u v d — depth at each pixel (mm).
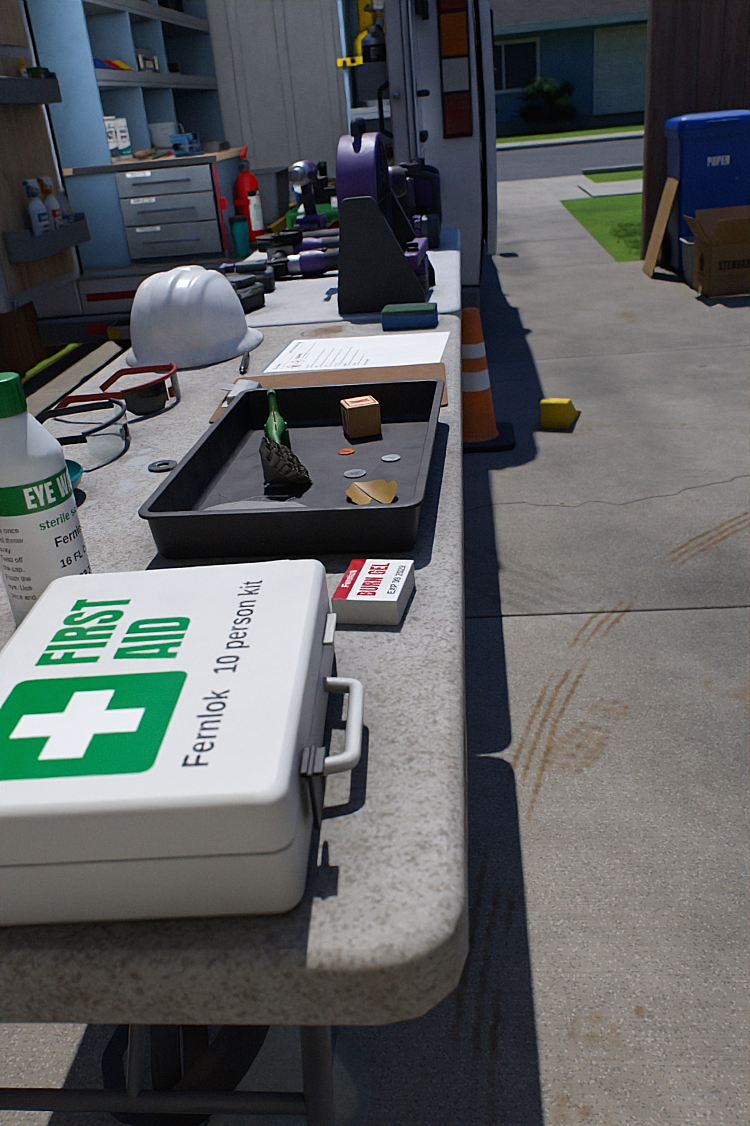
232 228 4342
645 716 1865
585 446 3283
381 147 1883
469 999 1317
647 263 6068
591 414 3594
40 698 550
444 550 862
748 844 1533
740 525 2606
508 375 4190
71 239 3866
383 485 988
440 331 1672
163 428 1287
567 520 2738
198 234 4402
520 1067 1218
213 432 1085
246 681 548
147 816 458
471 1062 1231
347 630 746
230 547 878
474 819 1643
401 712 639
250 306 2002
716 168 5623
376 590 754
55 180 3991
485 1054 1239
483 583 2431
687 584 2332
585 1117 1152
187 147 4243
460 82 3821
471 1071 1219
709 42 5906
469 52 3782
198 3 6048
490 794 1698
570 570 2454
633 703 1907
